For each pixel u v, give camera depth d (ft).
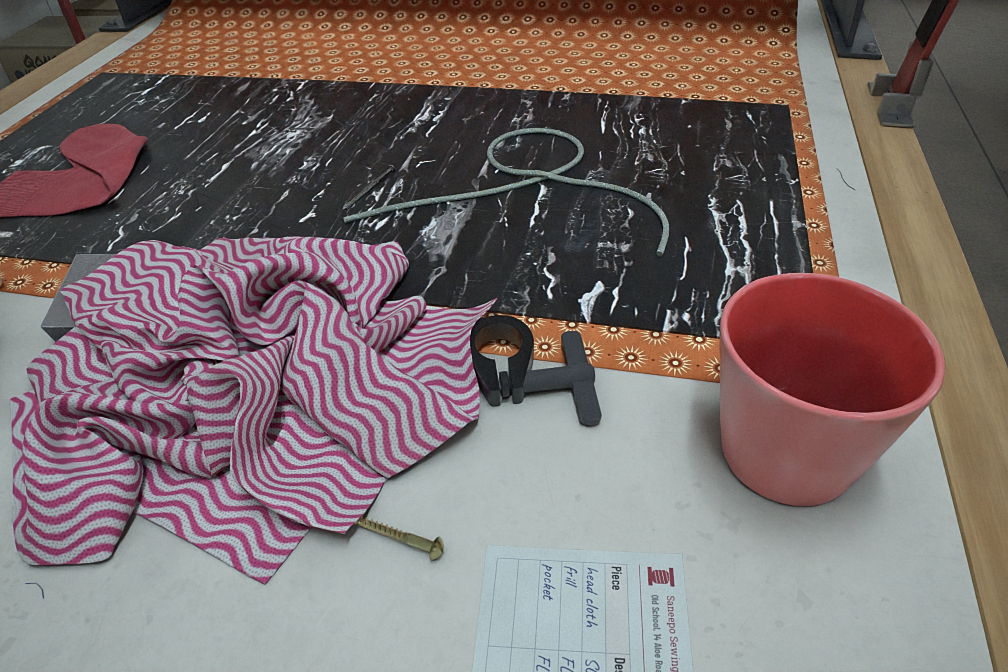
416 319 1.702
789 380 1.408
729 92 2.533
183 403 1.410
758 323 1.315
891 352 1.233
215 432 1.332
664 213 1.974
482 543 1.262
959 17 10.823
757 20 2.876
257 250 1.859
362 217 2.018
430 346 1.581
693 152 2.214
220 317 1.597
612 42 2.906
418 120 2.464
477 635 1.139
